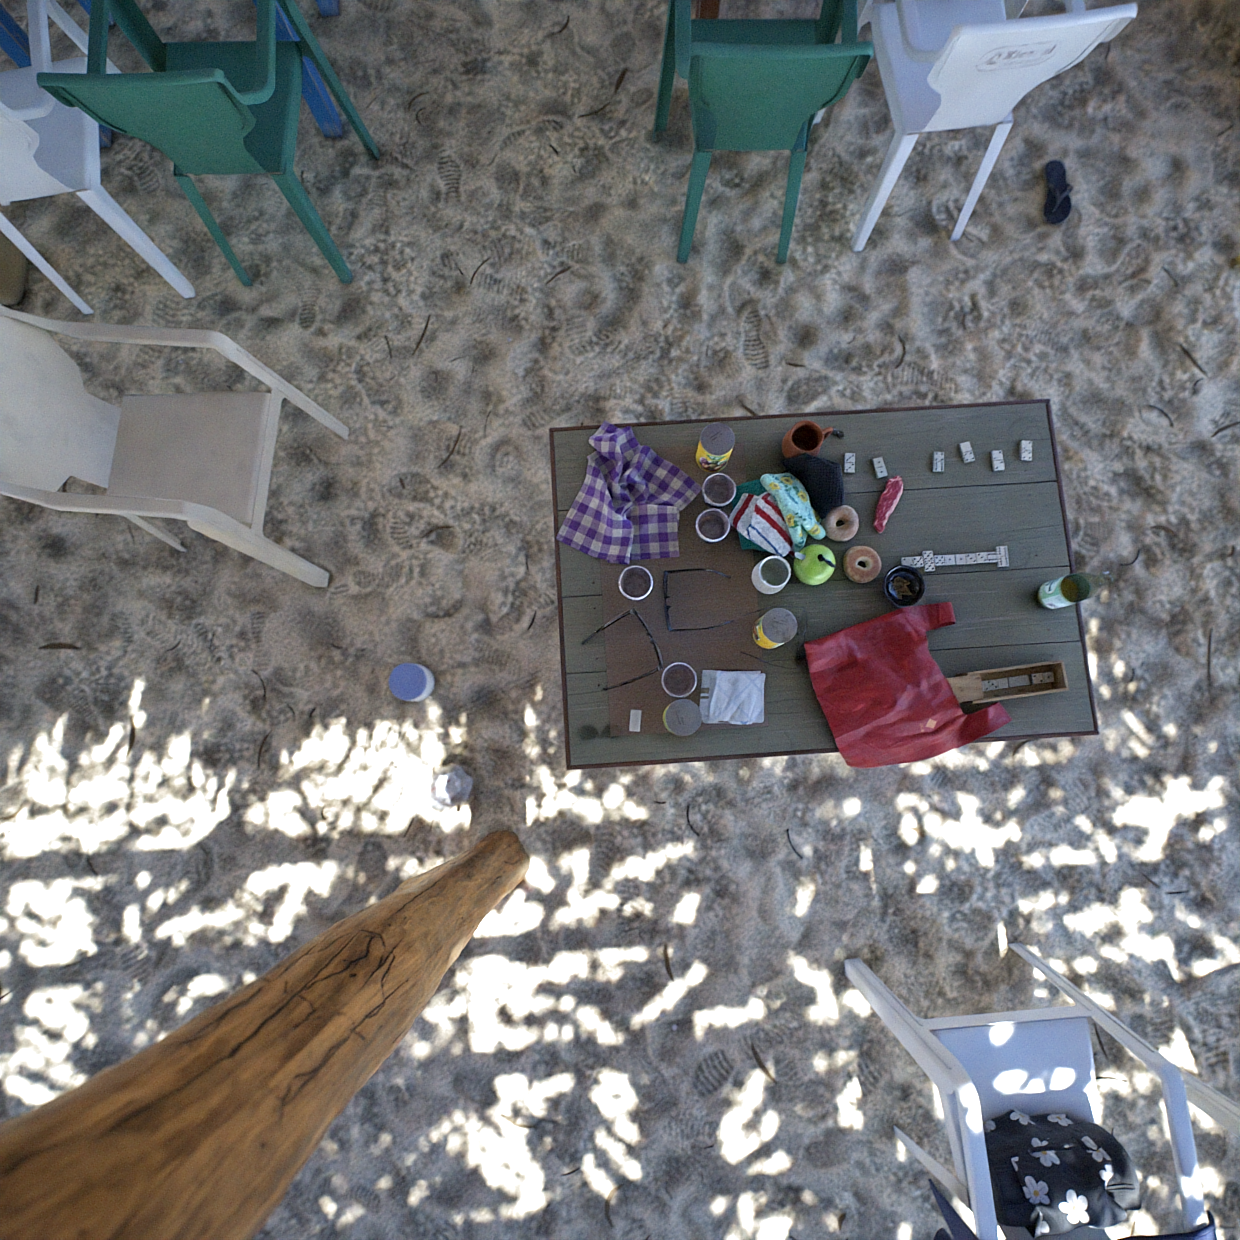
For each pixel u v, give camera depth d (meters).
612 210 2.425
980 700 1.409
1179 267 2.399
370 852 2.152
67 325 1.681
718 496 1.506
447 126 2.465
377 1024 0.952
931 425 1.538
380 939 1.083
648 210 2.425
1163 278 2.395
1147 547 2.275
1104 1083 2.070
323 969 0.947
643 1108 2.060
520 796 2.161
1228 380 2.349
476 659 2.230
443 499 2.295
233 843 2.155
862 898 2.136
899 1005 1.814
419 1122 2.059
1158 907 2.131
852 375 2.349
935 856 2.150
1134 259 2.403
